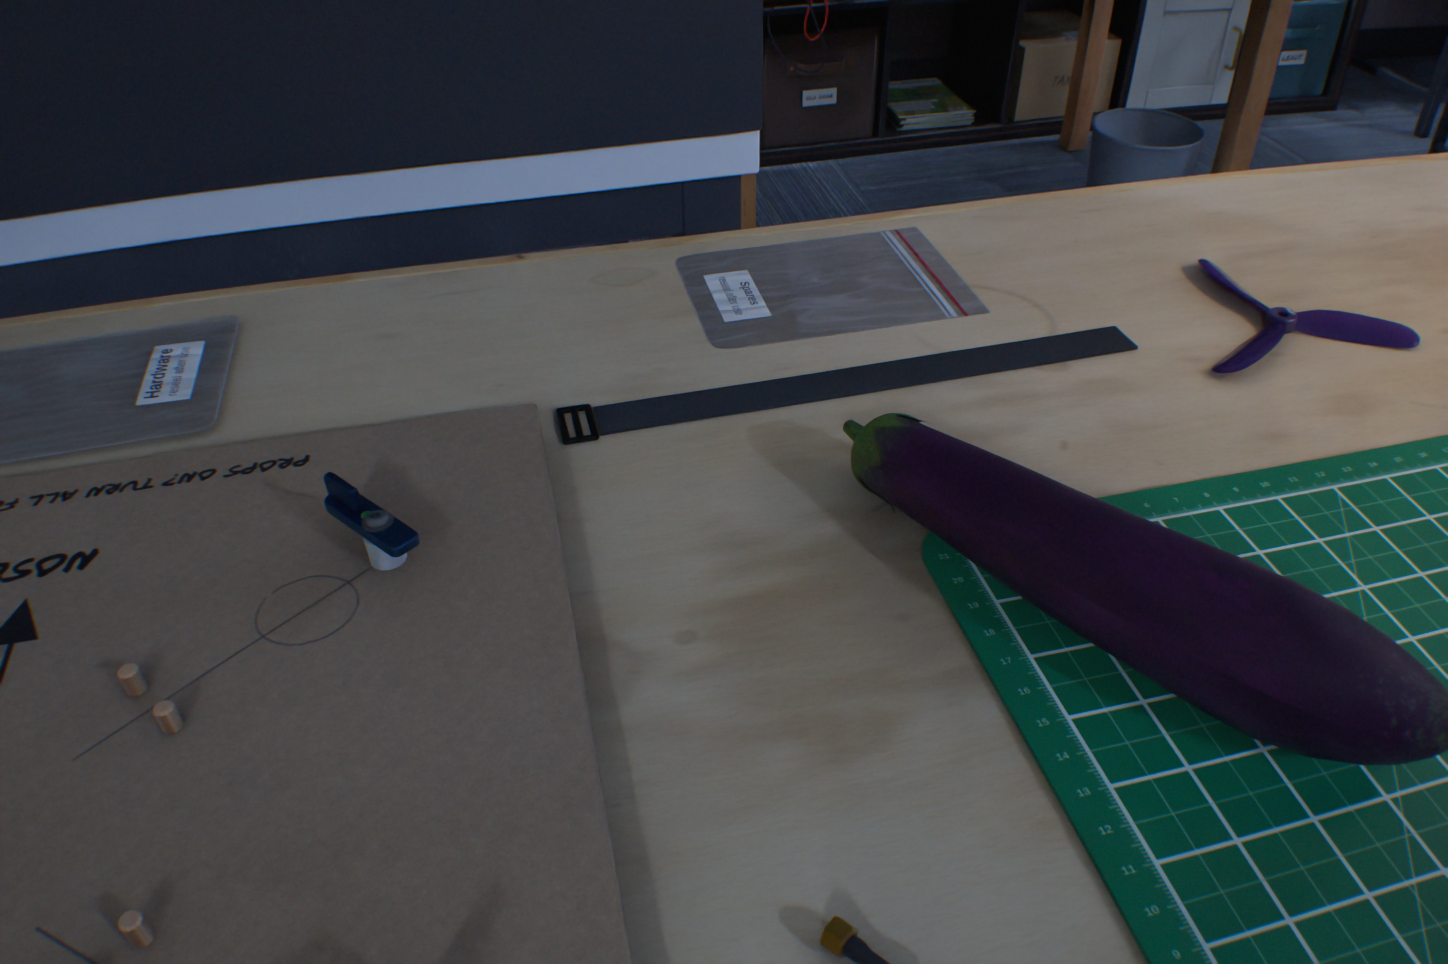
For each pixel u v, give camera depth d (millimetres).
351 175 657
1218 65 2954
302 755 300
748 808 305
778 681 341
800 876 289
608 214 725
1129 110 2373
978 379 477
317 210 665
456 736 304
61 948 254
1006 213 610
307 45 600
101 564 362
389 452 410
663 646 354
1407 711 282
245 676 323
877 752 320
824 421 453
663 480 423
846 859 292
